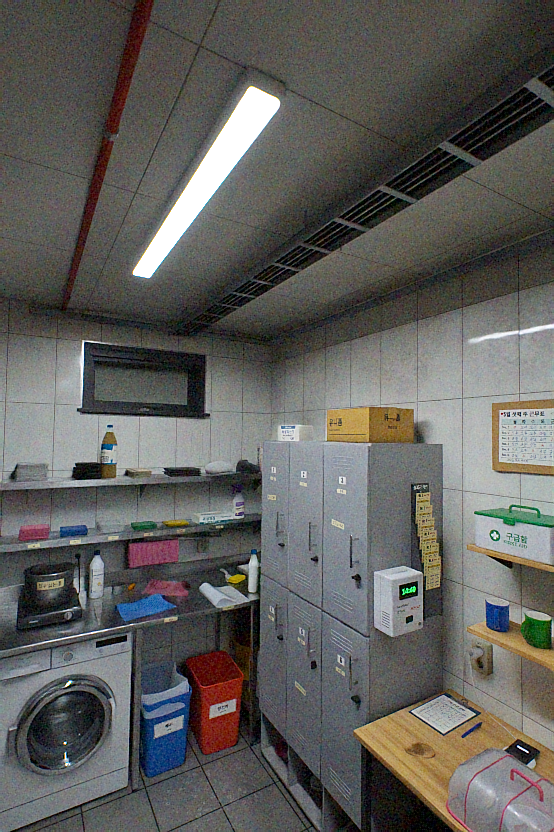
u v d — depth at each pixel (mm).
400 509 1782
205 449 3037
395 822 1722
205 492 3028
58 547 2554
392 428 1881
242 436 3186
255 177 1276
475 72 900
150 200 1409
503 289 1699
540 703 1529
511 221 1512
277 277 1840
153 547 2613
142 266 1837
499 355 1705
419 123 1048
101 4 768
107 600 2460
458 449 1855
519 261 1646
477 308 1797
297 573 2111
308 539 2040
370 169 1230
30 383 2503
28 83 944
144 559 2580
